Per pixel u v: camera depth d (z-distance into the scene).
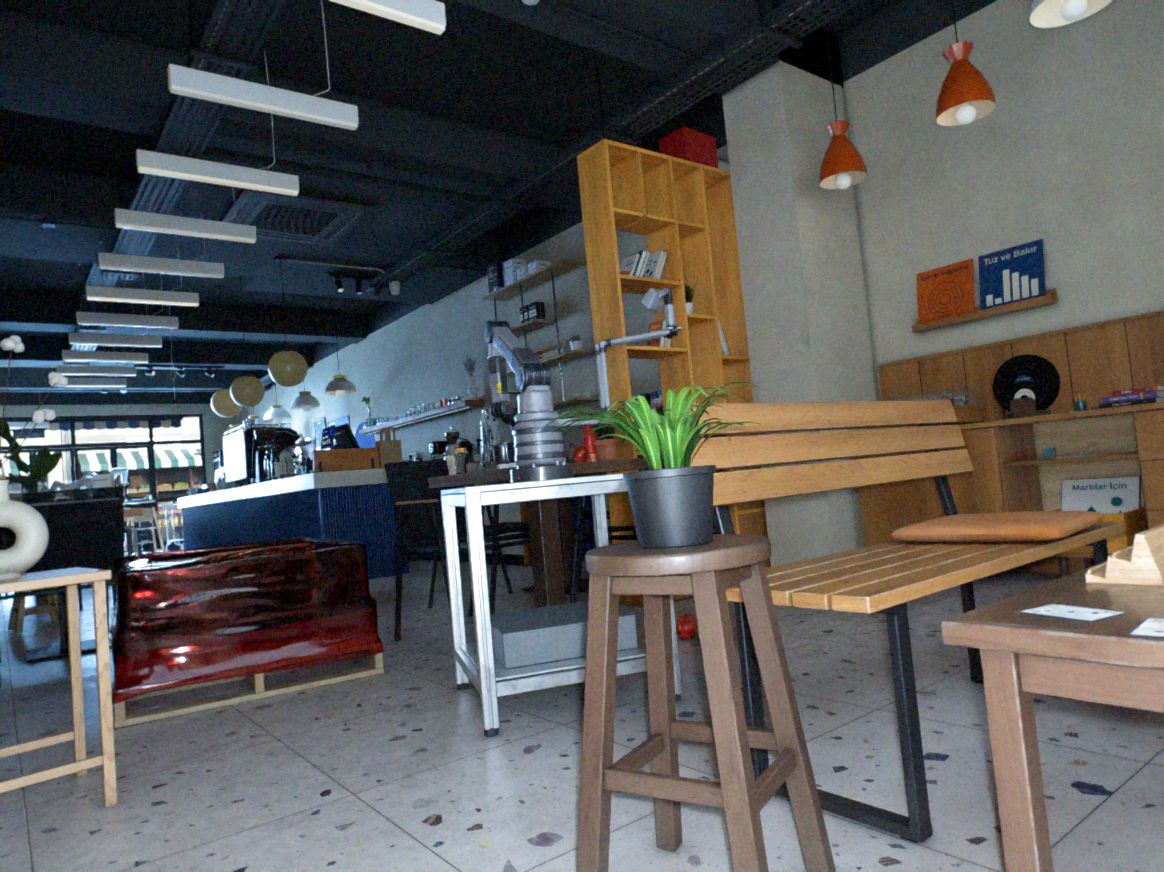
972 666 2.180
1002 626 0.893
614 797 1.618
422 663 3.074
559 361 6.739
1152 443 3.124
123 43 4.084
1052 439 3.789
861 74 4.568
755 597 1.232
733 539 1.213
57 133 5.010
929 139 4.257
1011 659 0.912
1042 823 0.913
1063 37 3.716
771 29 3.808
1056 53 3.743
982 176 4.040
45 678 3.469
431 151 5.166
